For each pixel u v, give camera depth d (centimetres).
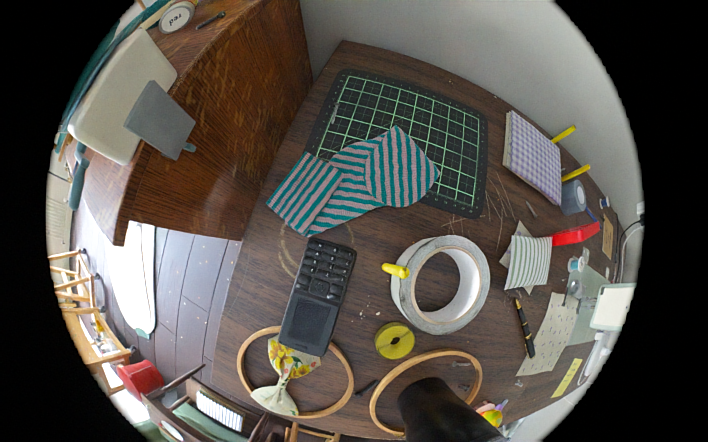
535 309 24.5
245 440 62.6
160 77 10.6
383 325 25.1
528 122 29.6
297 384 23.7
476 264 21.3
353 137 28.4
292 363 22.6
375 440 82.6
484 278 21.1
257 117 32.2
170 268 100.1
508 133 28.2
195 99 18.0
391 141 27.0
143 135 11.2
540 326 23.9
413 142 26.7
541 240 22.5
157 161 16.2
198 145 21.8
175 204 21.1
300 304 23.6
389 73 30.5
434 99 29.5
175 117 14.1
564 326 23.0
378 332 24.4
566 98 20.1
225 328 24.9
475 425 10.1
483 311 25.0
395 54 31.4
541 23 10.6
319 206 25.6
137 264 98.4
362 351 24.5
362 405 23.0
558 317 23.5
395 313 25.3
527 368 22.4
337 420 22.5
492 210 27.1
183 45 13.9
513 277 22.9
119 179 11.6
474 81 32.5
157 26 16.9
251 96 28.0
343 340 24.8
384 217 27.1
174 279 99.2
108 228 10.9
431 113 29.1
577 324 22.7
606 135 16.1
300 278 24.1
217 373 23.6
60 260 73.0
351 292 25.7
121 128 9.0
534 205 27.2
